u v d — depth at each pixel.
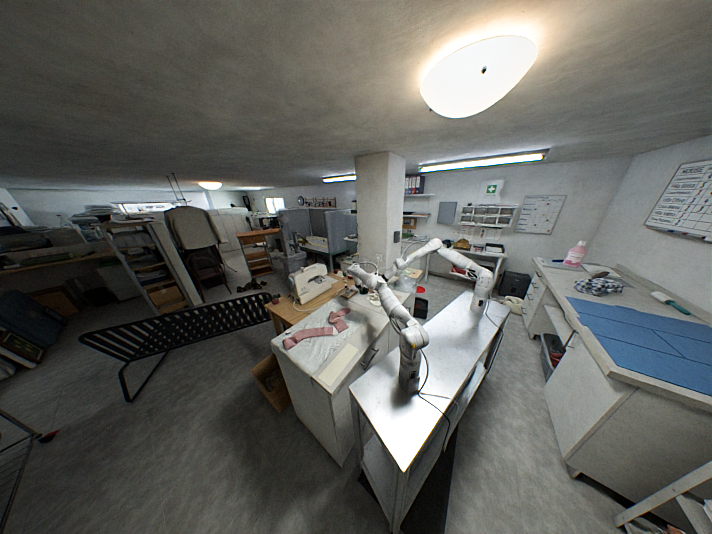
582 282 1.379
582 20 0.386
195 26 0.378
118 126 0.862
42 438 1.228
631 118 0.917
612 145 1.451
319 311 1.283
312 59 0.476
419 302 2.529
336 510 0.944
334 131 0.996
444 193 3.071
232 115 0.779
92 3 0.330
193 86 0.576
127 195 5.670
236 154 1.444
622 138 1.264
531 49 0.421
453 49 0.455
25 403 1.491
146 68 0.493
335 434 0.916
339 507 0.953
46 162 1.557
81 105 0.671
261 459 1.136
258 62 0.482
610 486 0.928
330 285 1.782
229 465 1.114
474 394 1.476
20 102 0.641
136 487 1.037
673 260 1.284
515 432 1.235
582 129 1.061
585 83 0.611
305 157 1.609
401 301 1.381
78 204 5.018
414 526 0.890
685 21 0.394
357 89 0.613
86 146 1.150
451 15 0.368
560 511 0.925
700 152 1.276
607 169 2.011
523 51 0.417
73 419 1.372
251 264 3.876
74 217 3.872
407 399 0.727
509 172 2.496
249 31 0.392
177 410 1.414
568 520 0.899
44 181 2.813
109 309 2.783
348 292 1.461
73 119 0.780
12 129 0.867
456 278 3.463
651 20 0.390
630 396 0.760
